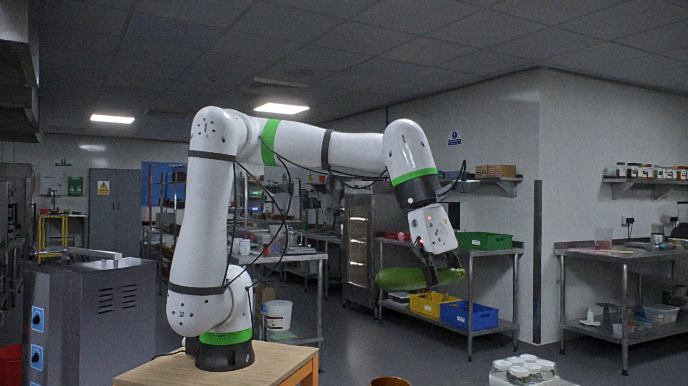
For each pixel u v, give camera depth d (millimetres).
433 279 1020
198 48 3793
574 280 4428
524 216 4304
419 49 3760
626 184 4590
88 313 2083
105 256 2221
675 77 4579
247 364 1272
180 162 10793
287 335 3742
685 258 4128
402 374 3707
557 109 4301
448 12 2997
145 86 5227
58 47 3863
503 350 4320
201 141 1076
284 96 5457
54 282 2041
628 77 4588
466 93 4943
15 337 4562
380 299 5140
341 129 7161
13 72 3512
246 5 2927
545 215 4228
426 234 1028
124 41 3673
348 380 3574
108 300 2372
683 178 4983
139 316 2280
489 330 4104
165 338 4550
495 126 4605
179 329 1077
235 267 1318
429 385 3503
